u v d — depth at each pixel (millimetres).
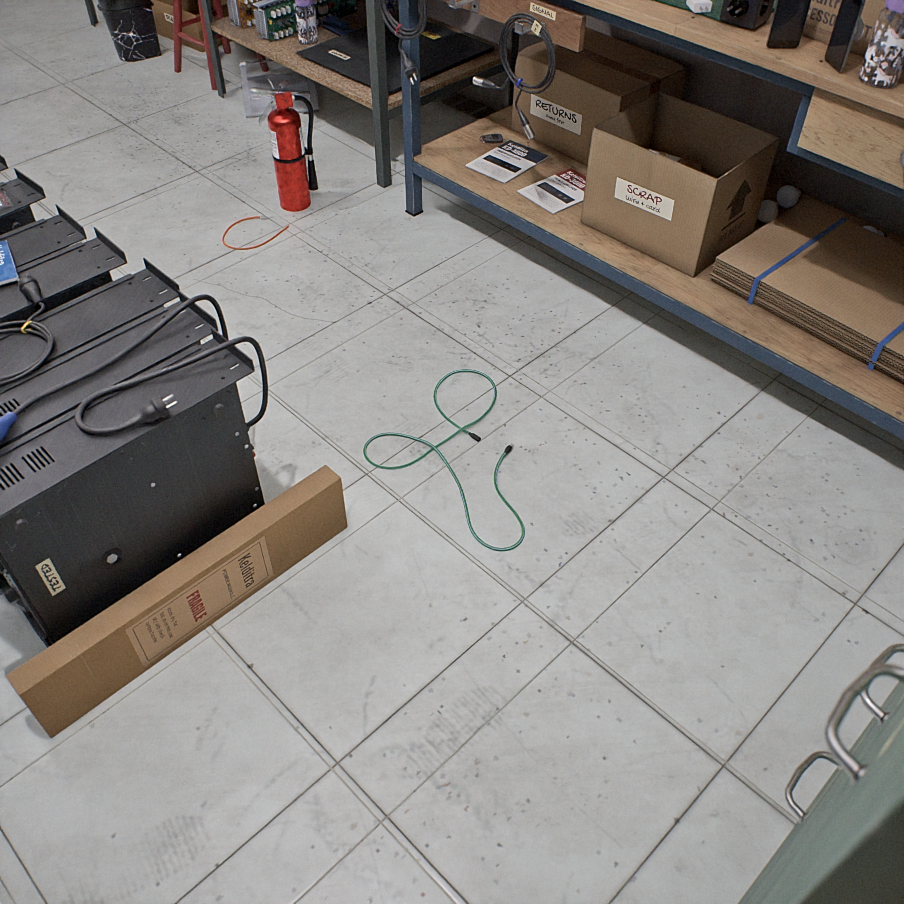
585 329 2447
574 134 2635
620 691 1684
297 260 2666
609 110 2489
